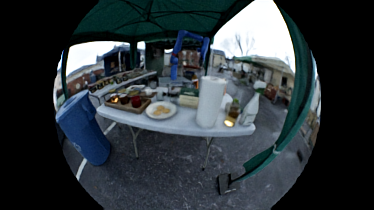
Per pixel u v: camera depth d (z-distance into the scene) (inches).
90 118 17.48
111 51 120.48
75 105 9.14
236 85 189.43
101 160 18.78
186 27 79.55
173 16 57.78
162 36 92.27
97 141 20.04
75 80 74.86
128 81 48.32
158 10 45.80
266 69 205.18
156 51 161.31
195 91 19.94
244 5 11.68
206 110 14.12
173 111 19.09
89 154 12.75
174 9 47.58
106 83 39.19
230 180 22.83
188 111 20.66
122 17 31.67
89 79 144.45
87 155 11.48
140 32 81.09
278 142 9.44
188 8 42.10
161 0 32.99
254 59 159.24
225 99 29.00
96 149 17.79
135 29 70.25
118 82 41.62
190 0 28.43
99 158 17.92
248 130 15.05
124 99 19.60
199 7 35.94
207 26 70.66
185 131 15.46
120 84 41.39
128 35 75.57
